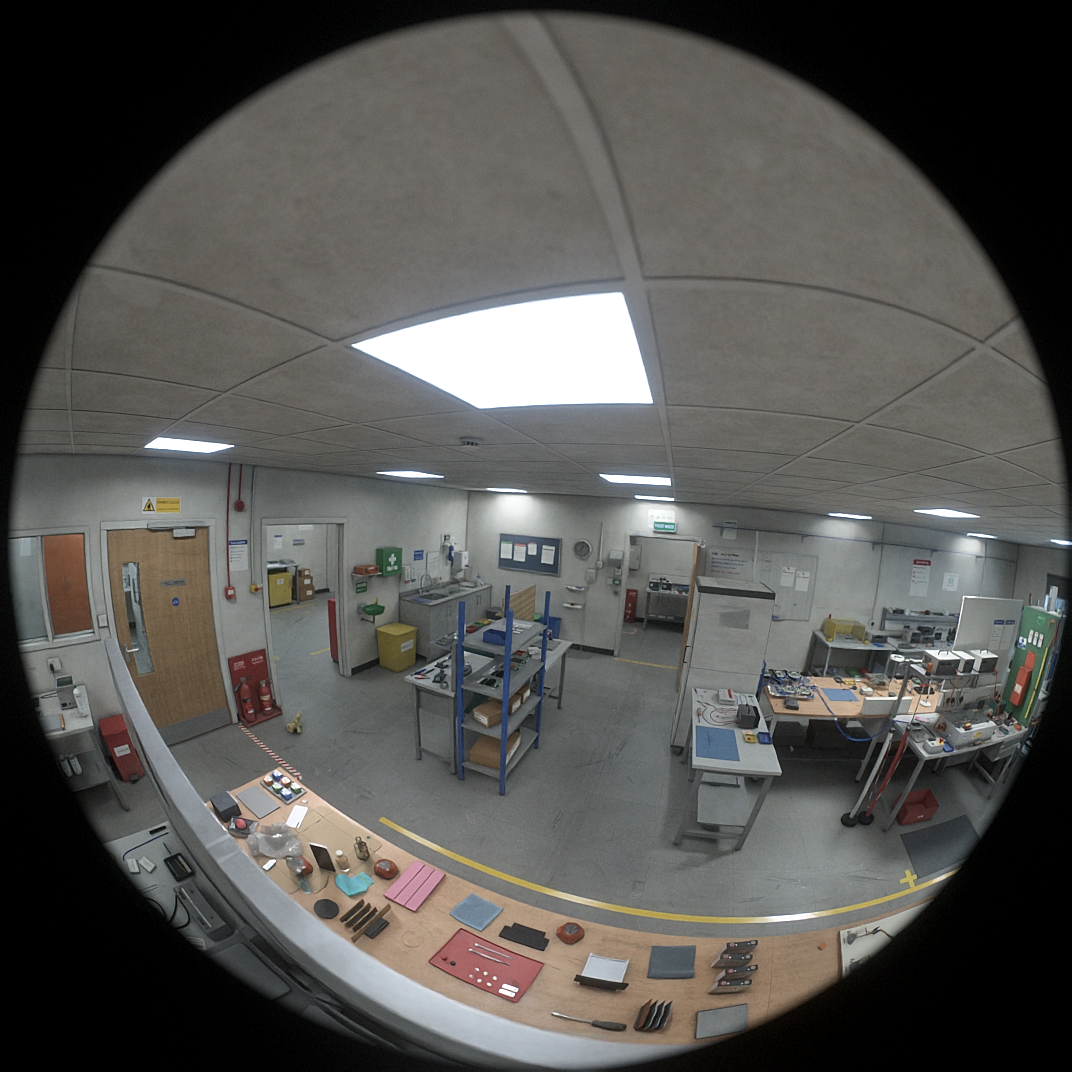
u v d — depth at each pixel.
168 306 0.334
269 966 0.255
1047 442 0.245
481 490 6.638
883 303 0.296
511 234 0.350
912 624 4.034
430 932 0.774
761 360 0.596
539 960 0.700
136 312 0.296
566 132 0.190
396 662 4.680
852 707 2.384
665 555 7.839
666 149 0.193
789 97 0.078
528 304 0.522
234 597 2.817
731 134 0.151
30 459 0.683
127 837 0.463
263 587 3.164
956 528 3.048
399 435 1.664
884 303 0.295
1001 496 0.896
